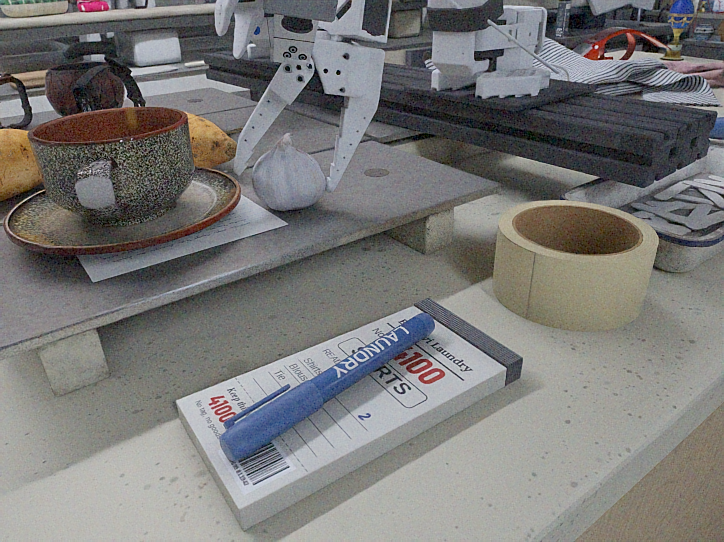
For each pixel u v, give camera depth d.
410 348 0.311
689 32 3.665
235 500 0.222
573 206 0.397
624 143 0.417
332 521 0.228
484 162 0.645
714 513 0.596
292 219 0.382
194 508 0.235
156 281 0.309
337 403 0.272
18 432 0.277
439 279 0.405
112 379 0.313
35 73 1.754
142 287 0.304
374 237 0.471
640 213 0.462
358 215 0.386
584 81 0.873
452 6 0.462
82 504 0.238
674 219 0.447
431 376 0.289
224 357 0.328
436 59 0.493
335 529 0.225
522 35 0.516
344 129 0.377
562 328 0.345
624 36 3.217
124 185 0.323
